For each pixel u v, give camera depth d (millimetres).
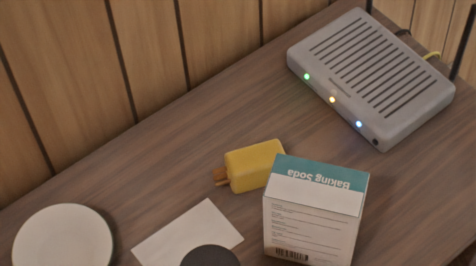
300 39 925
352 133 840
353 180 667
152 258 759
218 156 830
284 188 664
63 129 799
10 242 776
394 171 809
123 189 810
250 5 870
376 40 875
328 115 856
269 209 677
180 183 811
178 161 828
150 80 843
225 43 888
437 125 842
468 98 863
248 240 768
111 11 729
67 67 740
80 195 807
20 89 716
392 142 808
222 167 789
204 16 829
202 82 911
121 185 813
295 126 849
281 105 867
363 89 832
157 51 817
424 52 906
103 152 839
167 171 821
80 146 838
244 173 770
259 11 889
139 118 877
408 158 818
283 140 839
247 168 772
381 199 789
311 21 943
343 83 839
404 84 834
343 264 724
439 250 751
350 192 659
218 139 843
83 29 720
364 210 783
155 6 766
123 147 842
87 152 854
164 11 780
